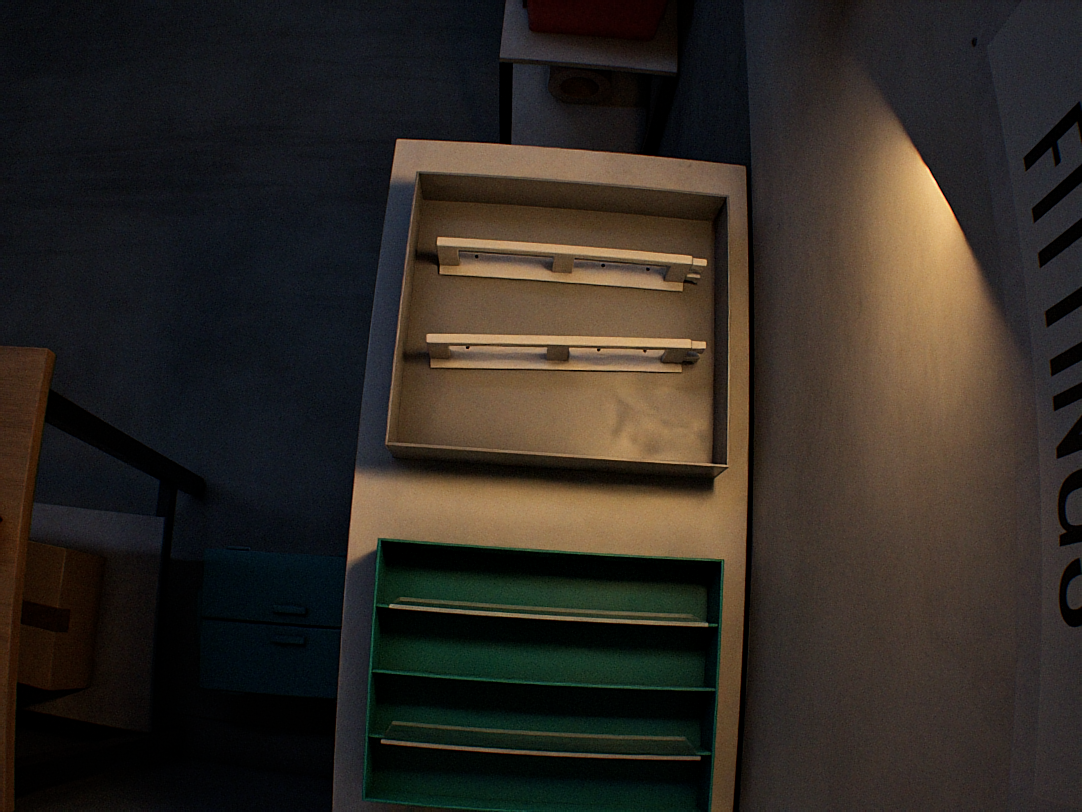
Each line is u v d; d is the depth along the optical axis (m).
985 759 0.430
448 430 0.981
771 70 0.987
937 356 0.545
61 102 2.271
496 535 0.963
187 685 1.956
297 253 2.202
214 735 1.935
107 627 1.756
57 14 2.341
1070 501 0.376
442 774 0.901
